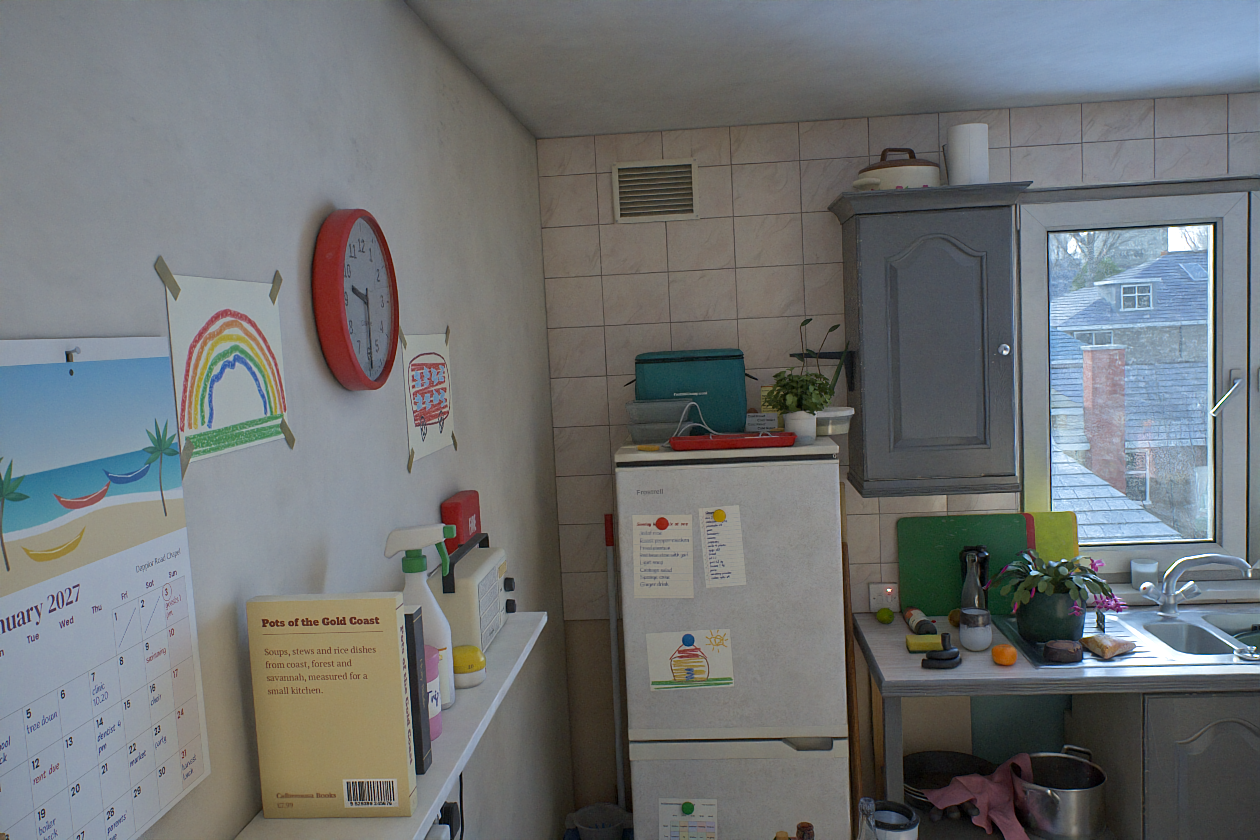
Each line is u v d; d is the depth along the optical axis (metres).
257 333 1.166
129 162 0.926
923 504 3.159
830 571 2.559
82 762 0.808
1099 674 2.572
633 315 3.174
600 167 3.140
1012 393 2.795
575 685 3.308
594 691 3.305
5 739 0.724
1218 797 2.571
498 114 2.583
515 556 2.561
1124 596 3.123
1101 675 2.564
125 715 0.868
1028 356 3.168
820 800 2.614
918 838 2.730
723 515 2.552
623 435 3.212
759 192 3.110
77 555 0.815
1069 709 3.177
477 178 2.317
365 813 1.093
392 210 1.687
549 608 3.021
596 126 2.991
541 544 2.933
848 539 3.187
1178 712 2.558
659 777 2.643
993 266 2.767
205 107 1.071
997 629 2.976
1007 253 2.761
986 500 3.143
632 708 2.632
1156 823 2.588
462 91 2.209
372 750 1.086
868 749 3.253
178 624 0.959
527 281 2.888
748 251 3.129
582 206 3.155
